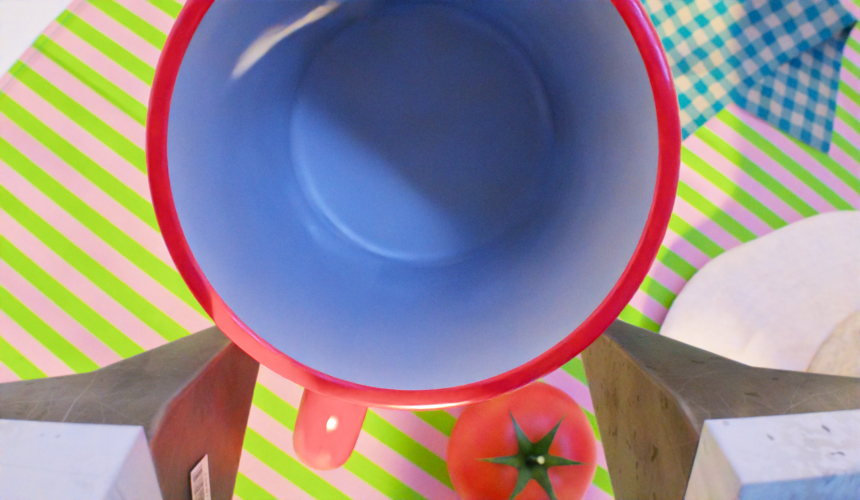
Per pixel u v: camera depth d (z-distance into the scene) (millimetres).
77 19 304
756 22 341
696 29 340
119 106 296
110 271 279
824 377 88
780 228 324
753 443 70
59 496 61
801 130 338
